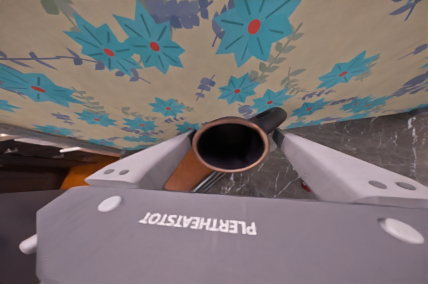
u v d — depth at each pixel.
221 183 0.453
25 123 0.320
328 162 0.060
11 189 1.151
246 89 0.258
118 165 0.065
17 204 0.587
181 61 0.188
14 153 0.893
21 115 0.286
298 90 0.274
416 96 0.334
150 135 0.459
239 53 0.183
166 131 0.434
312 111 0.372
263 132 0.106
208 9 0.133
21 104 0.251
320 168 0.061
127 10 0.129
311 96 0.299
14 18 0.129
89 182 0.058
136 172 0.059
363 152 0.399
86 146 0.471
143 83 0.223
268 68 0.212
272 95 0.284
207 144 0.167
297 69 0.218
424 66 0.234
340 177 0.050
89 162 1.333
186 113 0.331
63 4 0.122
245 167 0.126
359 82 0.263
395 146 0.388
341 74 0.237
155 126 0.391
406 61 0.219
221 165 0.138
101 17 0.133
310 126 0.478
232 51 0.179
